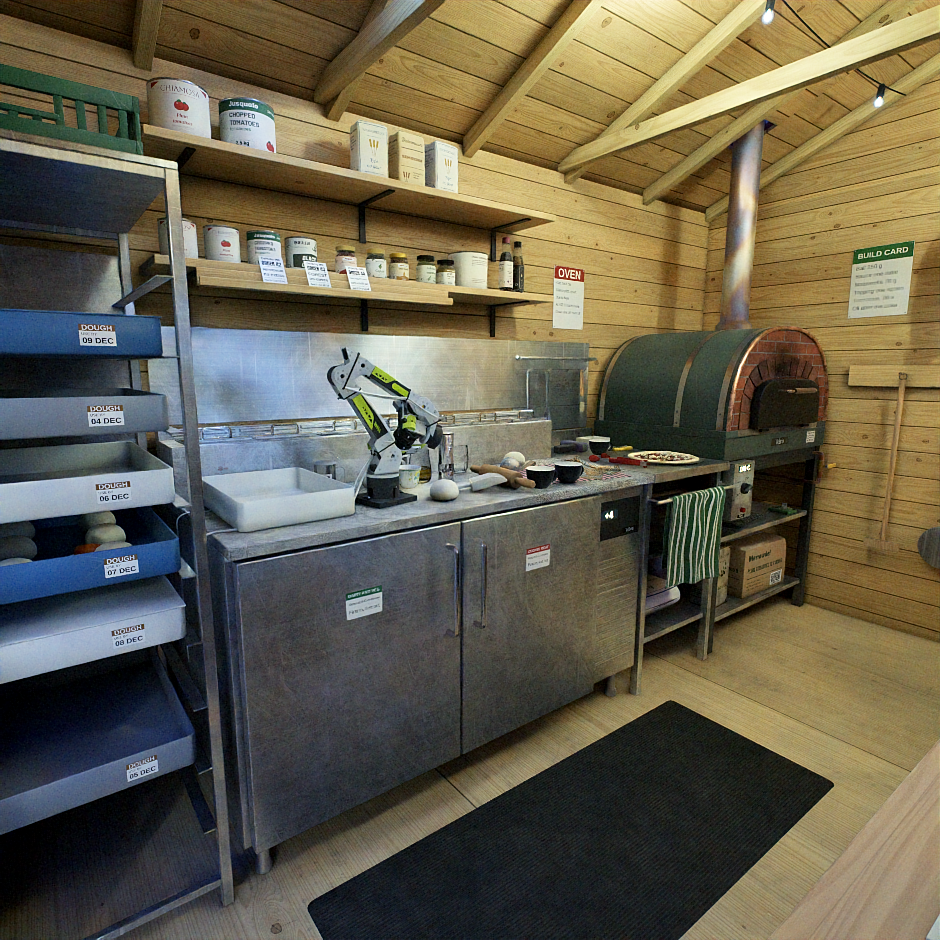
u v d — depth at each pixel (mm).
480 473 2007
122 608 1275
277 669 1356
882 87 2489
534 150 2559
